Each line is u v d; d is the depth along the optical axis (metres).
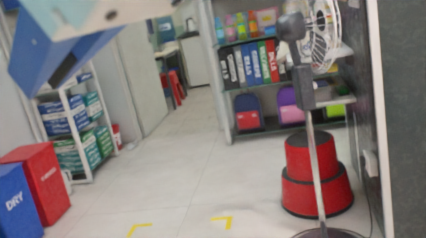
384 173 1.583
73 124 3.076
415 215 1.632
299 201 2.099
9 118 2.835
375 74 1.462
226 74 3.251
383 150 1.553
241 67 3.210
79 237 2.417
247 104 3.359
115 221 2.519
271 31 3.095
